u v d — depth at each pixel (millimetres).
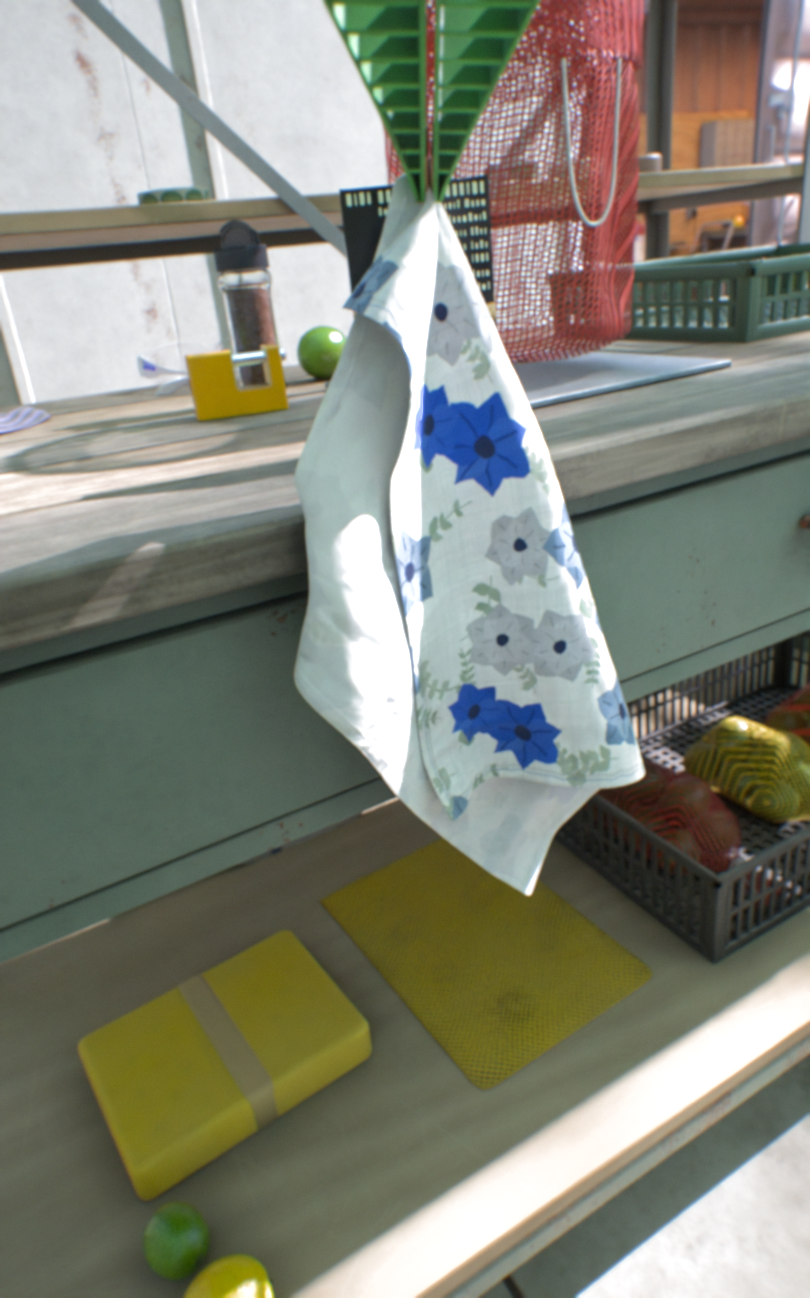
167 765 438
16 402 2206
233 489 471
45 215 906
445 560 455
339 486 397
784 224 5079
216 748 449
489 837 544
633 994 948
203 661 430
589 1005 938
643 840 1020
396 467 401
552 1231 773
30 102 2034
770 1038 882
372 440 404
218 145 2260
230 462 541
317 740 480
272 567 409
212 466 535
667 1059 871
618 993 949
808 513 638
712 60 7374
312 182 2408
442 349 425
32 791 407
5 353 2161
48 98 2049
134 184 2190
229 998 936
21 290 2137
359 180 2472
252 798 470
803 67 4851
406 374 416
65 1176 818
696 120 7418
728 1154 985
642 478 514
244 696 448
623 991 952
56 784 412
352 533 399
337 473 397
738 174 1354
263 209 1014
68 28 2032
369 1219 754
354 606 403
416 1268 715
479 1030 923
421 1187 775
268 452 561
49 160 2085
